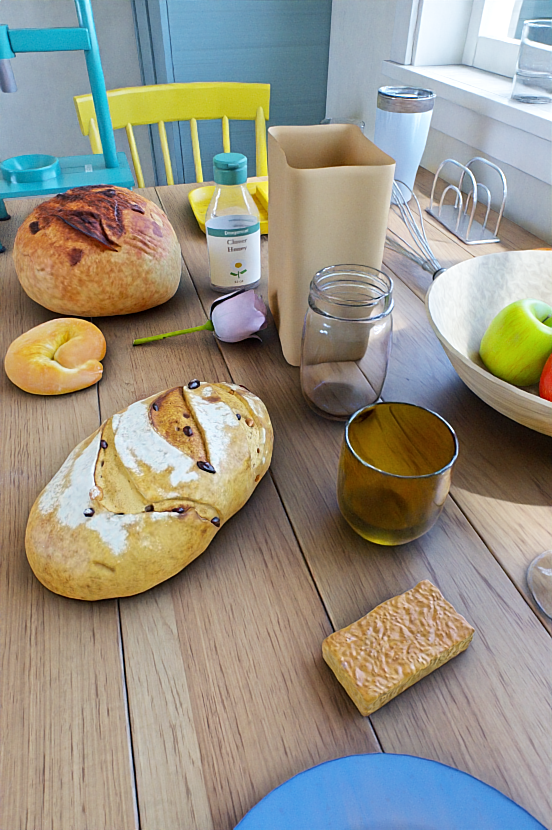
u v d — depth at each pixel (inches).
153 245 24.36
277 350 23.60
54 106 80.46
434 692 12.83
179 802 11.18
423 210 36.00
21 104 79.15
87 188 25.09
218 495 14.85
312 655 13.49
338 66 57.38
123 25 76.82
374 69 50.49
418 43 43.45
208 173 63.07
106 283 23.64
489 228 33.74
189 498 14.43
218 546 15.93
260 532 16.31
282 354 23.37
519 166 34.67
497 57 41.40
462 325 22.04
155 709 12.54
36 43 27.48
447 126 40.91
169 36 53.88
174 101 46.38
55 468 18.29
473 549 15.86
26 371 20.57
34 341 21.79
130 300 24.40
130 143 46.61
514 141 34.68
